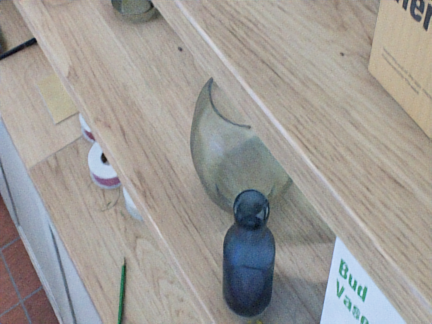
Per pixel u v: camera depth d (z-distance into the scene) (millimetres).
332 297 614
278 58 463
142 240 1189
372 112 432
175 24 515
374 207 387
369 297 560
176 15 508
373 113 432
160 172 828
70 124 1354
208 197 806
